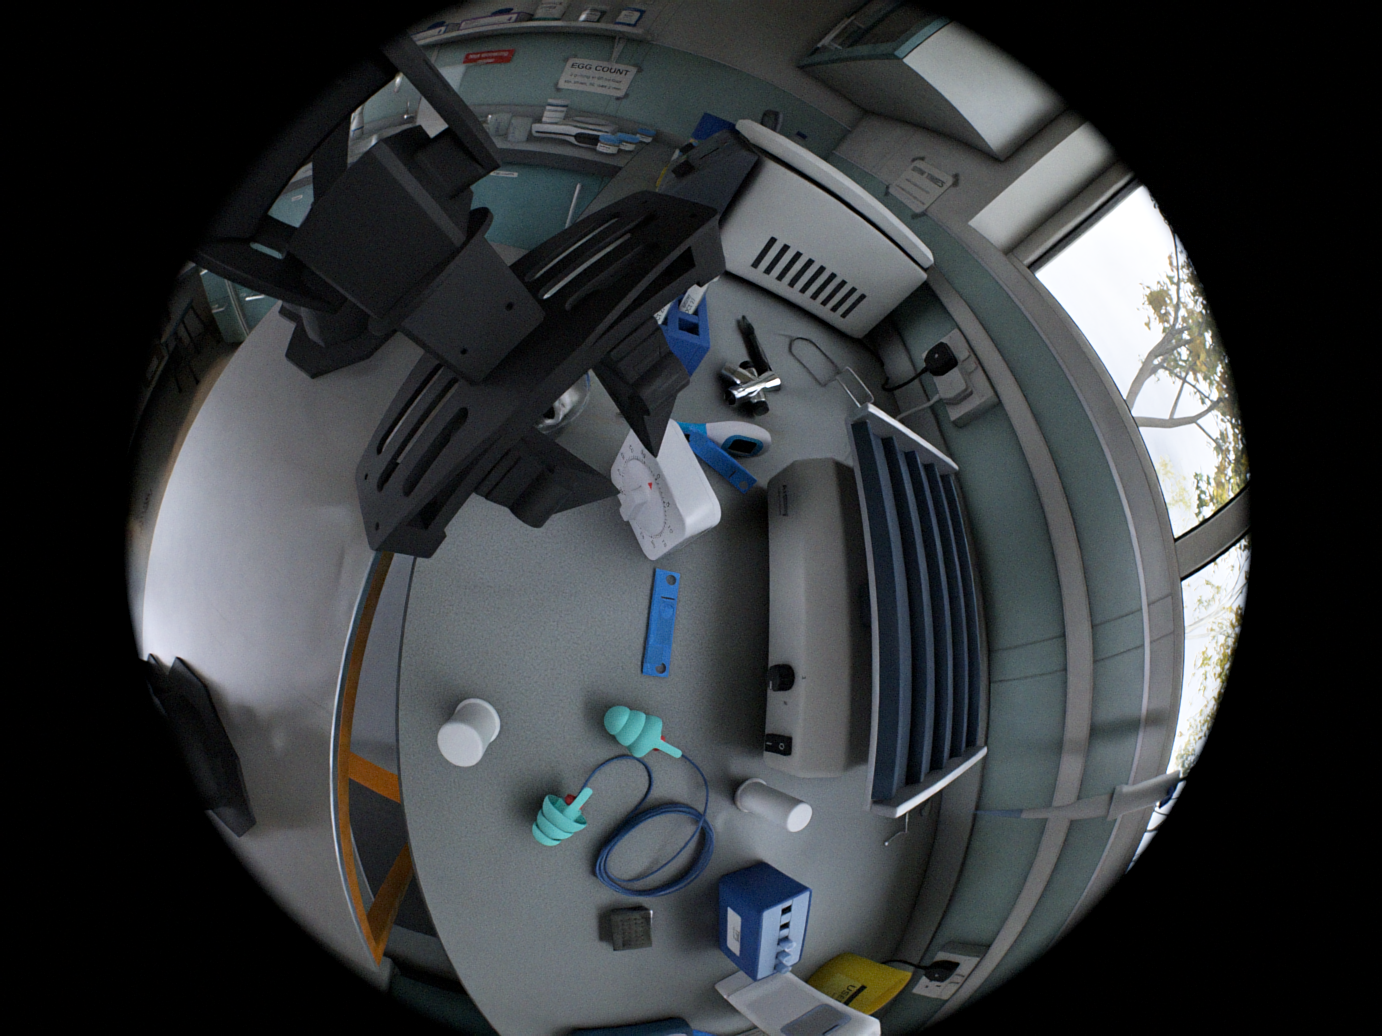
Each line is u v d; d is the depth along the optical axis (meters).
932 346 0.455
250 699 0.099
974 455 0.407
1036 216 0.246
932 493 0.268
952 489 0.281
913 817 0.267
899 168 0.483
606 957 0.111
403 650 0.164
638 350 0.105
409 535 0.089
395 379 0.271
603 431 0.277
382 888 0.151
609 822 0.175
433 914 0.079
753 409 0.343
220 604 0.104
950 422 0.451
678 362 0.116
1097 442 0.212
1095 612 0.196
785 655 0.240
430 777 0.139
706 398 0.338
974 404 0.383
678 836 0.186
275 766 0.088
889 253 0.359
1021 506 0.326
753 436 0.294
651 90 0.560
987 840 0.198
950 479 0.285
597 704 0.206
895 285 0.408
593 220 0.090
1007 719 0.270
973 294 0.386
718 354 0.372
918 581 0.205
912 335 0.528
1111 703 0.133
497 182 0.537
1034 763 0.202
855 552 0.247
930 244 0.456
